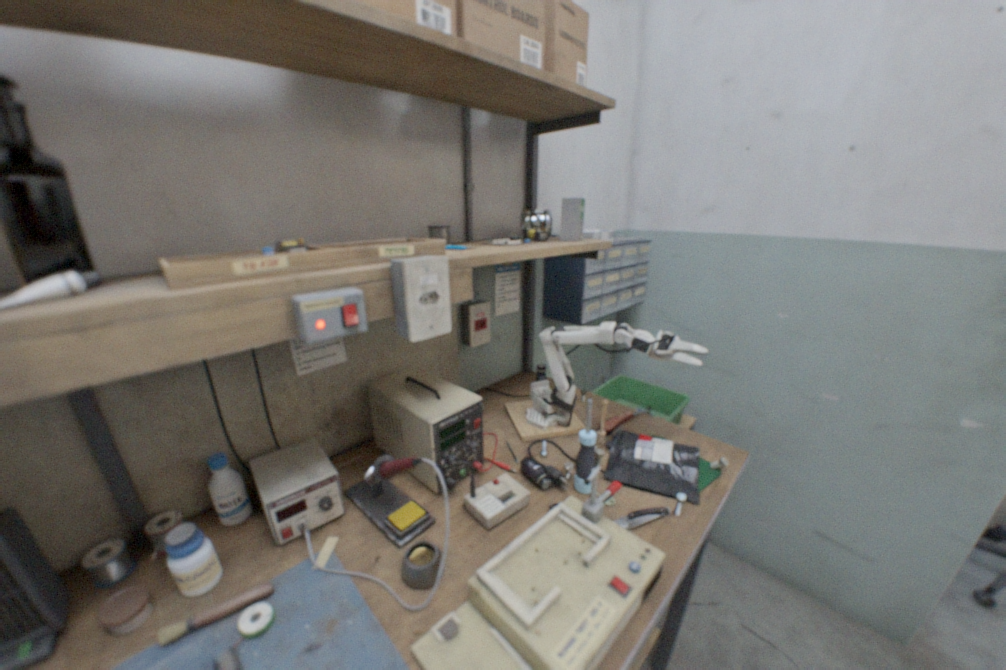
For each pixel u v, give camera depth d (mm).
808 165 1044
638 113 1359
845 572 1214
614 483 613
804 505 1268
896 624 1128
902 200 916
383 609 493
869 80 900
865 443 1100
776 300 1192
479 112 882
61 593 453
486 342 1038
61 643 430
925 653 1091
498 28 606
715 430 1446
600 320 1552
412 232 839
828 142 997
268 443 717
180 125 520
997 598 1230
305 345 721
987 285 835
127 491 557
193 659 423
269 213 633
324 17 419
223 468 607
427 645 439
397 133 756
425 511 636
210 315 385
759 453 1343
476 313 984
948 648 1096
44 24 369
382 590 520
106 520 558
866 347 1048
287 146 625
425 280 516
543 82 664
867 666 1078
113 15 372
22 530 415
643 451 781
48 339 301
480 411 728
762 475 1353
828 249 1060
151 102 491
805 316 1143
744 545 1463
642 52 1290
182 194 543
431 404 702
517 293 1140
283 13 404
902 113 872
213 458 600
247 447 690
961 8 746
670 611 1019
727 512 1486
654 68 1277
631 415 939
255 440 698
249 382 666
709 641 1194
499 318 1114
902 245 938
